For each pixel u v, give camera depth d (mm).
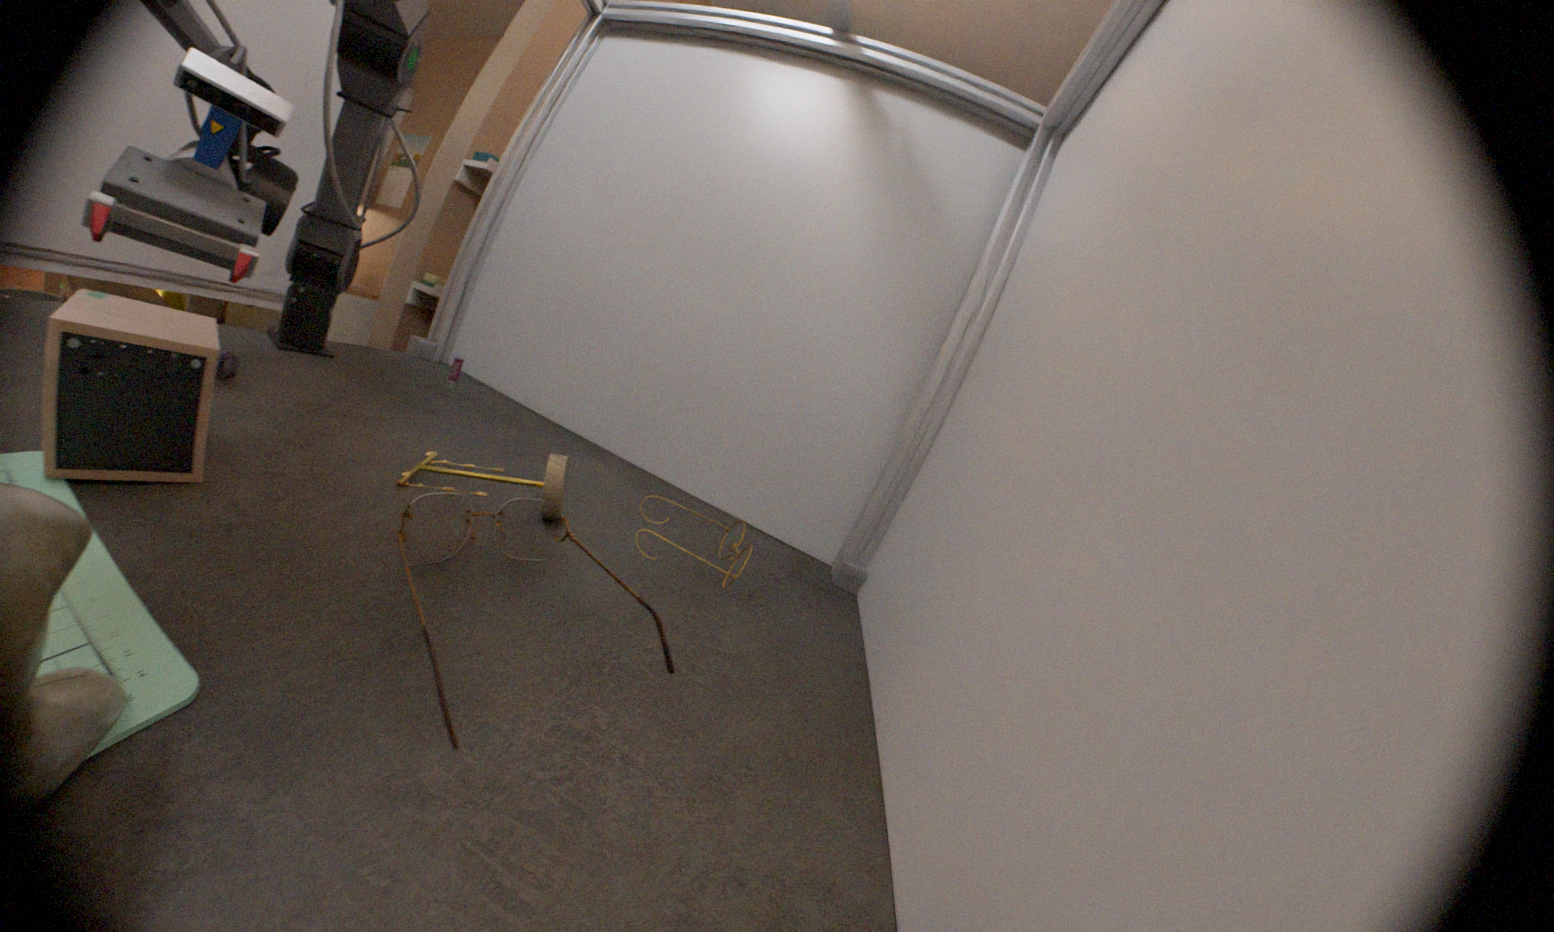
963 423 438
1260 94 94
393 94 287
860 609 495
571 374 663
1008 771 135
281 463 208
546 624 230
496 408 591
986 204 512
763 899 129
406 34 230
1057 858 91
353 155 314
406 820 97
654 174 593
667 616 304
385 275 1801
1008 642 184
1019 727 144
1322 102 63
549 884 103
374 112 296
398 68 256
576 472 501
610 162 602
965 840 132
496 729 150
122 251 467
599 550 348
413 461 317
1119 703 103
